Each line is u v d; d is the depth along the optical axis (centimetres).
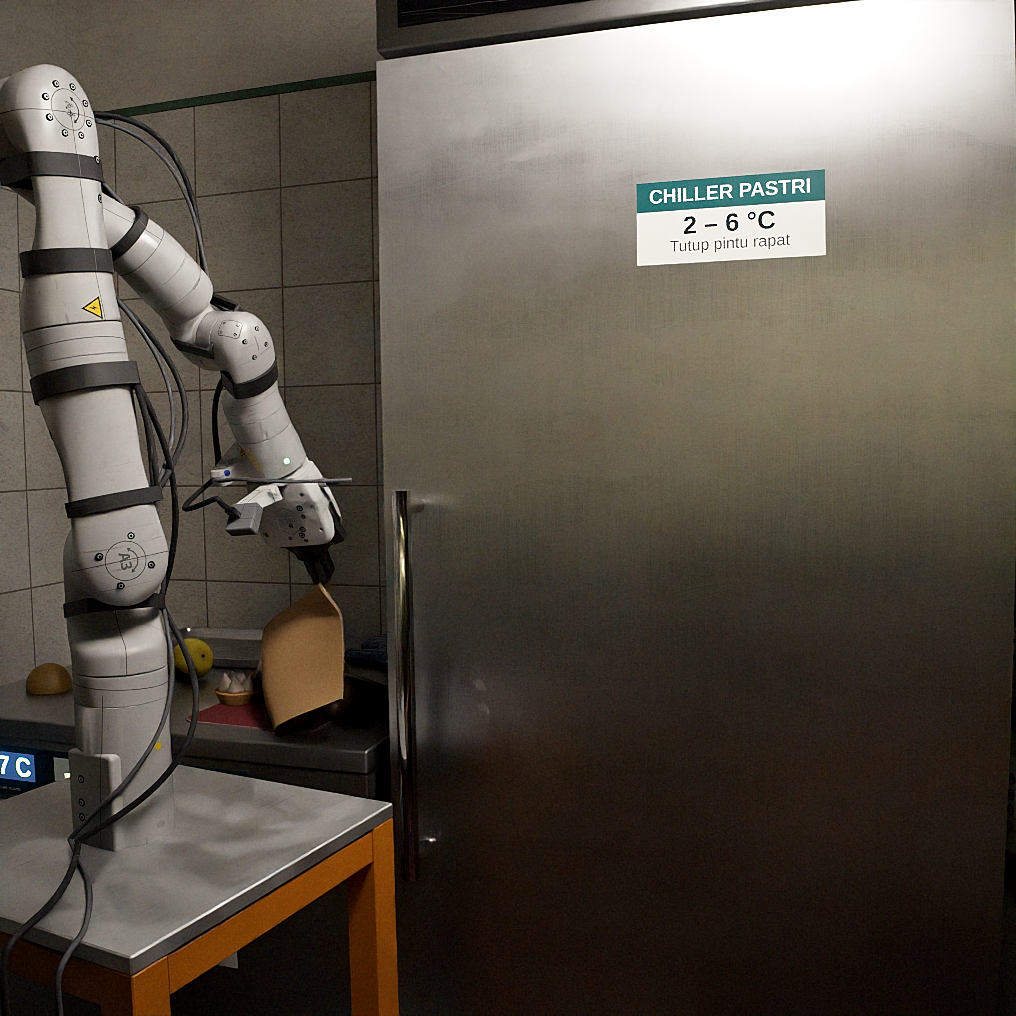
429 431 117.6
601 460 111.9
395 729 121.5
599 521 112.5
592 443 112.1
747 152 105.1
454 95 114.1
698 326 107.9
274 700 128.5
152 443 95.3
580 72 109.7
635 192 108.8
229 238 201.9
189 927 80.3
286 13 195.1
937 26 98.8
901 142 100.6
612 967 115.5
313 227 196.3
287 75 195.9
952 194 99.6
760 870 109.7
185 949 80.2
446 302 116.0
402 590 113.4
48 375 90.3
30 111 86.5
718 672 109.7
